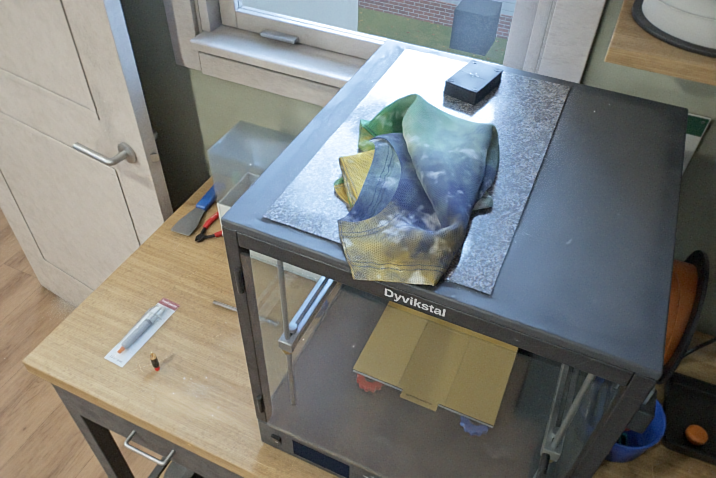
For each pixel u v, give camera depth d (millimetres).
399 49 942
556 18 939
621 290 591
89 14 1131
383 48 943
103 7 1095
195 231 1379
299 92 1251
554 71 994
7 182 1893
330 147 747
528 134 778
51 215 1853
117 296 1235
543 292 586
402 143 718
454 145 693
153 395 1074
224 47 1225
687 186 1041
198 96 1408
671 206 685
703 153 993
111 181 1492
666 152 761
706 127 961
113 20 1119
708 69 676
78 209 1710
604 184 711
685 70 687
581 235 646
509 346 1008
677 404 1085
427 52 937
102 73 1226
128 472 1505
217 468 1062
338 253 617
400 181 673
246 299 735
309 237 633
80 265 1976
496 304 574
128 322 1188
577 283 596
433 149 685
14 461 1855
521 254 623
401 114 764
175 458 1128
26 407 1987
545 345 561
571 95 855
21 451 1878
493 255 618
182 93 1424
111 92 1250
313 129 777
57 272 2152
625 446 952
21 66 1396
